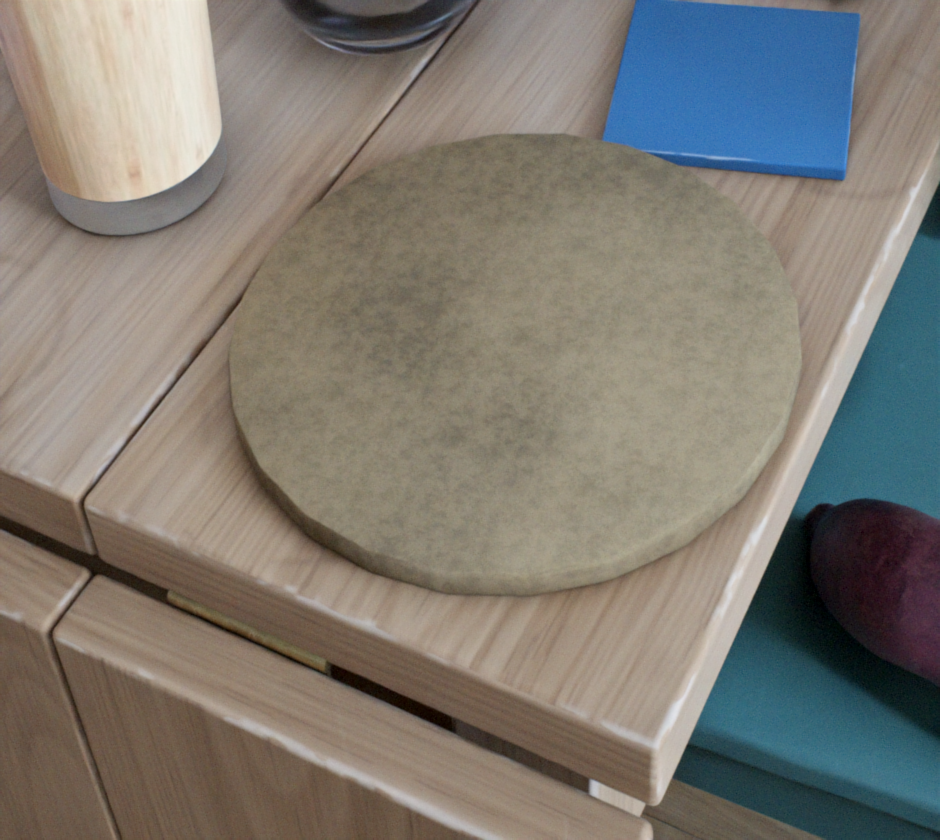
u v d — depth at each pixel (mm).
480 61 658
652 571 486
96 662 519
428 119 636
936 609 756
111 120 568
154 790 555
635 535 482
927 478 900
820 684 819
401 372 533
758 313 538
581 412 516
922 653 765
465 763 481
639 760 453
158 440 536
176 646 516
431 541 486
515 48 662
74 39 545
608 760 461
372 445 513
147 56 558
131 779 559
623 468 499
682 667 463
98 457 533
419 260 568
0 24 555
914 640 764
